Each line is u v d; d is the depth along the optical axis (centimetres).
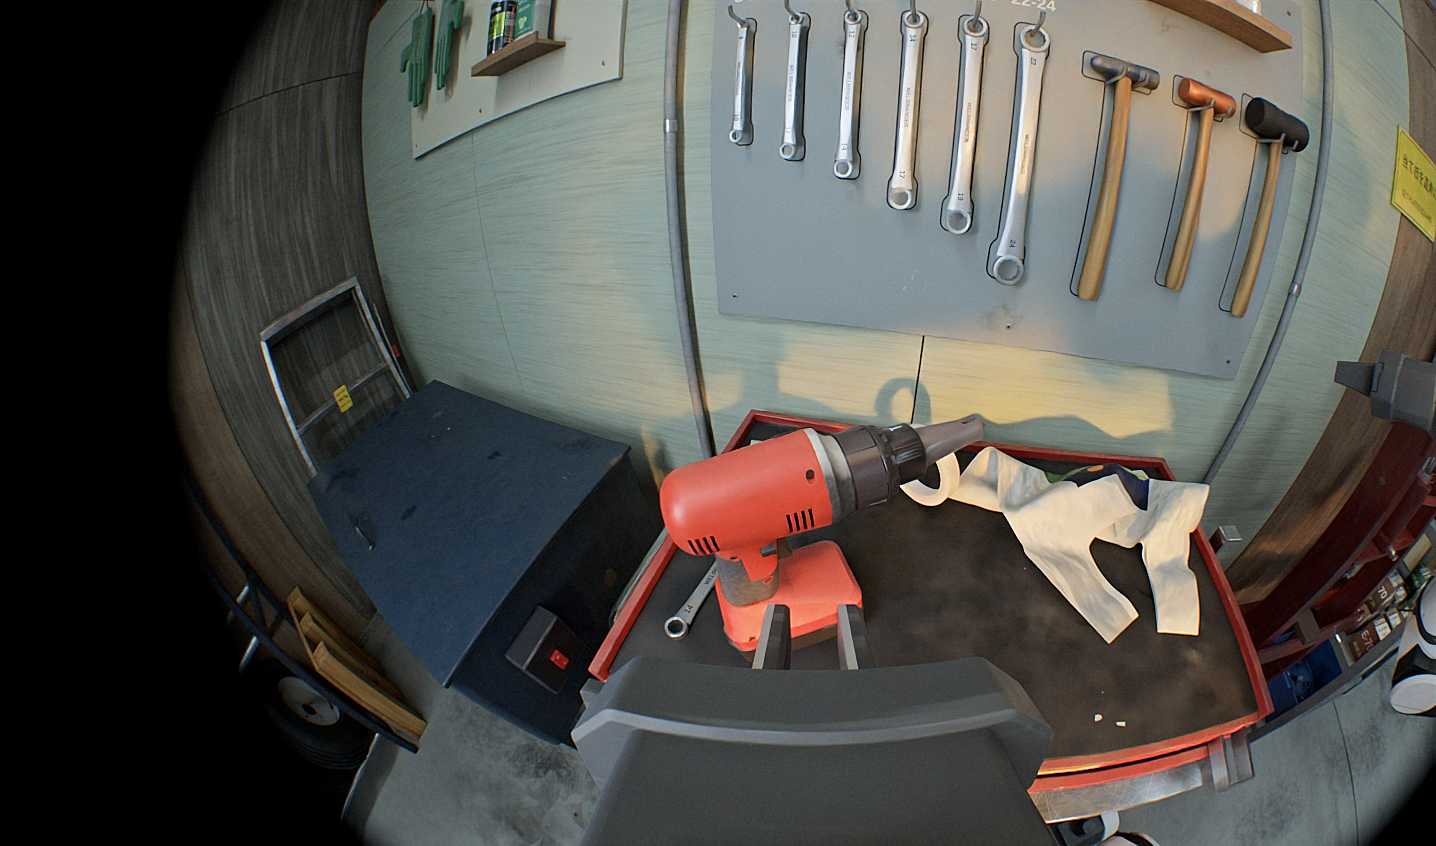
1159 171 39.1
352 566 23.9
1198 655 27.0
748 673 8.0
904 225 48.4
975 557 41.9
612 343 66.0
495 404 67.5
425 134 48.4
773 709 6.8
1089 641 31.4
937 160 44.1
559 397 76.1
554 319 66.1
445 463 49.6
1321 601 47.4
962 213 43.8
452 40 37.8
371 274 70.3
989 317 52.1
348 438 63.1
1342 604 41.7
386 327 80.3
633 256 57.3
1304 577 38.3
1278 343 43.4
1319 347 43.6
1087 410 57.4
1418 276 29.3
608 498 57.9
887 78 40.3
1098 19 32.0
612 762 5.4
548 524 45.5
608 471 57.4
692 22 39.6
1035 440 61.4
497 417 63.9
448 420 59.8
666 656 28.7
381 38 34.0
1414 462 20.6
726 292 56.4
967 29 34.6
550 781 51.3
